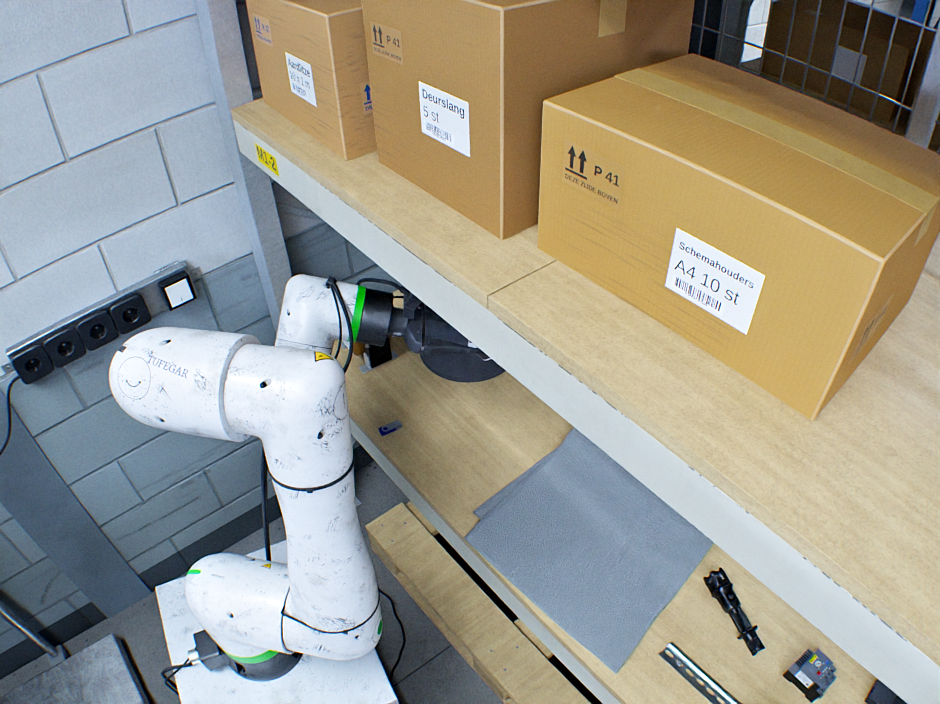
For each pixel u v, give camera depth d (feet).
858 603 1.652
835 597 1.722
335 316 3.735
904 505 1.782
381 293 3.875
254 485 6.670
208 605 2.951
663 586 3.811
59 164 3.760
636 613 3.692
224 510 6.568
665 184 2.065
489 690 5.792
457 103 2.577
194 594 2.972
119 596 6.144
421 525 6.600
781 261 1.857
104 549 5.701
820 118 2.258
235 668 3.388
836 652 3.431
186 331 2.380
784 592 1.904
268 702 3.321
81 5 3.293
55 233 3.987
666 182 2.058
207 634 3.384
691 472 2.033
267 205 4.644
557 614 3.723
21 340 4.187
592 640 3.592
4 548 4.896
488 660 5.558
